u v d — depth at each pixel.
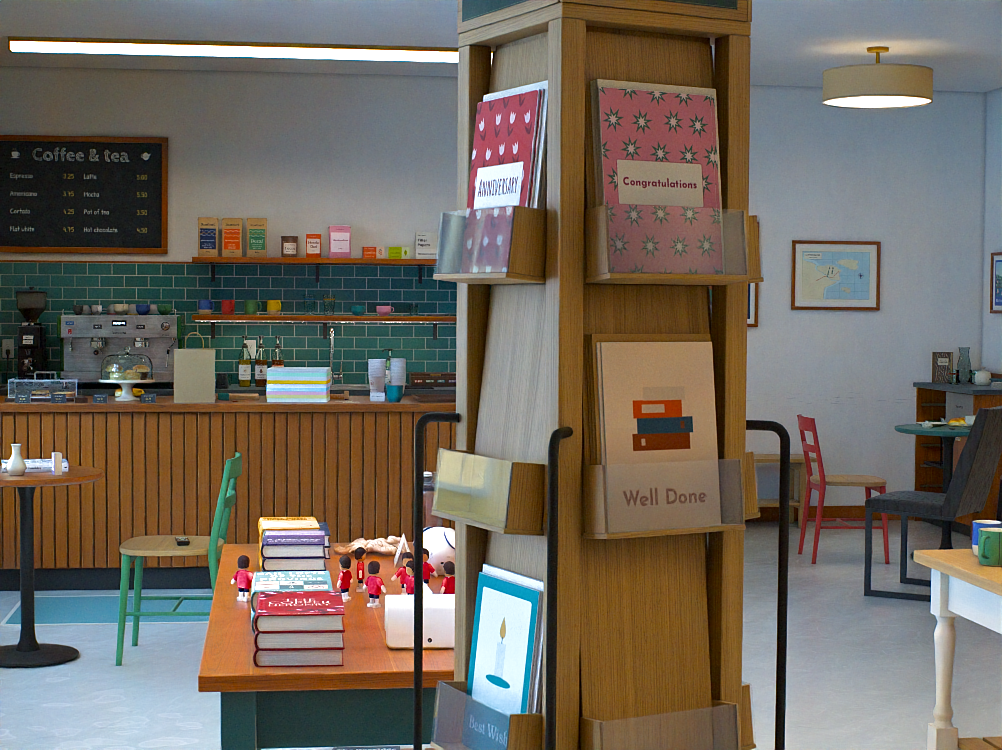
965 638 7.052
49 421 7.989
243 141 10.295
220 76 10.259
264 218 10.218
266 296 10.346
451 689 1.669
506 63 1.632
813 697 5.975
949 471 9.279
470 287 1.668
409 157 10.441
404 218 10.453
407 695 3.015
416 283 10.472
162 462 8.072
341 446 8.188
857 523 10.798
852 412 10.912
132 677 6.207
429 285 10.484
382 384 8.677
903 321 10.934
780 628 1.606
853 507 10.934
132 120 10.197
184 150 10.248
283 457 8.151
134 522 8.065
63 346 9.811
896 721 5.630
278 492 8.155
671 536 1.598
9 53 9.547
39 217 10.128
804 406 10.865
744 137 1.593
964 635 7.117
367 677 2.940
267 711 2.981
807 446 9.186
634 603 1.574
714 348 1.609
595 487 1.507
